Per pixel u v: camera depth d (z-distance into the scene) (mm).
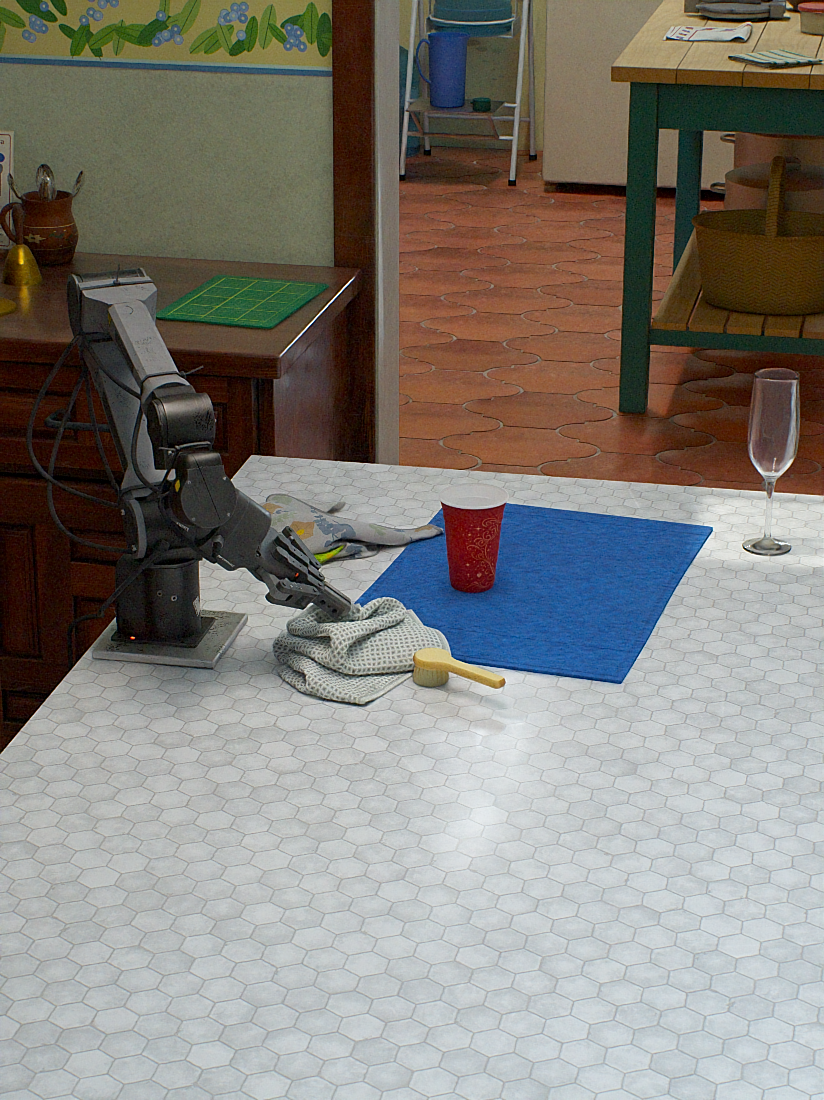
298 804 2228
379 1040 1857
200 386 3206
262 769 2296
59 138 3627
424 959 1970
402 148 8191
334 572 2773
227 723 2391
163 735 2365
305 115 3534
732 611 2667
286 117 3541
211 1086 1798
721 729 2382
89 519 3312
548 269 7075
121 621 2563
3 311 3330
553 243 7372
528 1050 1845
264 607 2673
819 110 5448
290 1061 1830
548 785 2266
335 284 3490
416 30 8613
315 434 3459
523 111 8635
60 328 3268
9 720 3461
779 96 5456
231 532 2431
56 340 3215
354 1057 1835
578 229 7544
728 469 5405
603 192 8036
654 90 5501
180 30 3527
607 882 2092
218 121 3565
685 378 6056
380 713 2414
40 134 3632
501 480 3073
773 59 5503
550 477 3084
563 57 7834
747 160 6333
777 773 2291
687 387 5985
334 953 1978
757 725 2391
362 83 3482
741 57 5503
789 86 5394
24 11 3567
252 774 2286
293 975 1946
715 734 2371
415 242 7378
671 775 2287
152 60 3552
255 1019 1884
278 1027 1874
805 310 5753
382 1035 1864
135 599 2550
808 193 5946
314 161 3556
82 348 2627
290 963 1963
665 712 2419
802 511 2969
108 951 1980
